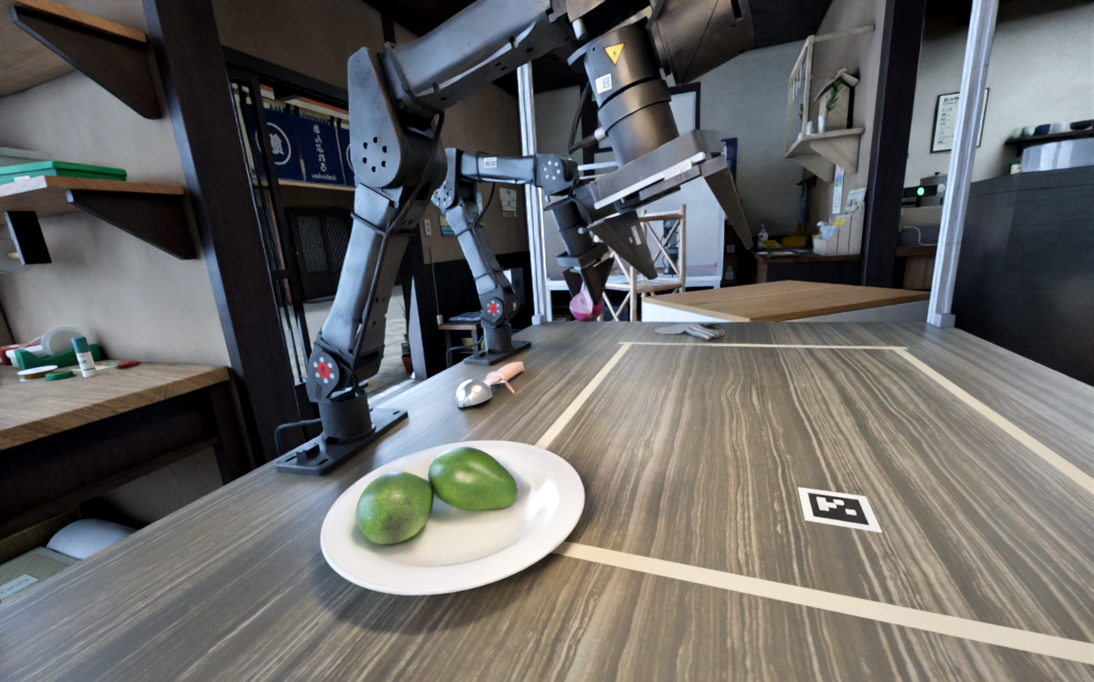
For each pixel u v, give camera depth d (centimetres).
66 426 83.1
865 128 244.2
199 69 97.4
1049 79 348.8
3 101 117.3
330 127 289.2
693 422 59.8
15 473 81.0
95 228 116.5
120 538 127.3
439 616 31.4
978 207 172.3
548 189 84.9
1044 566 32.0
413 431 63.4
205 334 110.9
